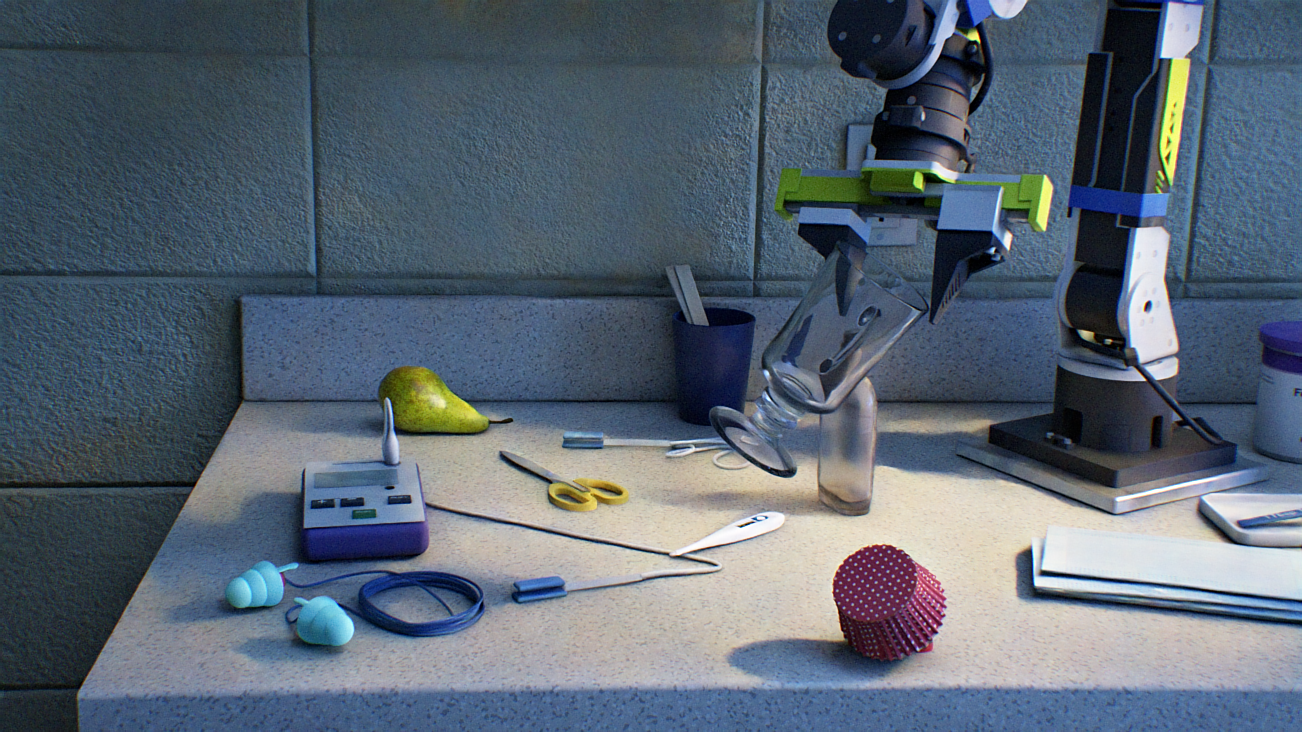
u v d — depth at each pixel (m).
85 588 1.730
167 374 1.683
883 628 1.100
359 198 1.652
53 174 1.632
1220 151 1.687
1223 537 1.368
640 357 1.683
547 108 1.641
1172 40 1.411
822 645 1.154
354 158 1.643
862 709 1.104
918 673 1.117
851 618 1.103
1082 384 1.478
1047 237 1.698
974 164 1.320
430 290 1.677
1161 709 1.114
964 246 1.186
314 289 1.671
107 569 1.726
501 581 1.250
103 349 1.674
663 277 1.687
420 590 1.232
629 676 1.103
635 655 1.133
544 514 1.385
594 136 1.650
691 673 1.109
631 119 1.648
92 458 1.699
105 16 1.601
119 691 1.076
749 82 1.646
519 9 1.618
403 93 1.631
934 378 1.704
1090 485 1.437
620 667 1.116
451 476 1.471
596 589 1.239
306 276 1.667
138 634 1.156
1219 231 1.706
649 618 1.191
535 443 1.562
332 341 1.662
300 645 1.141
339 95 1.628
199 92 1.621
